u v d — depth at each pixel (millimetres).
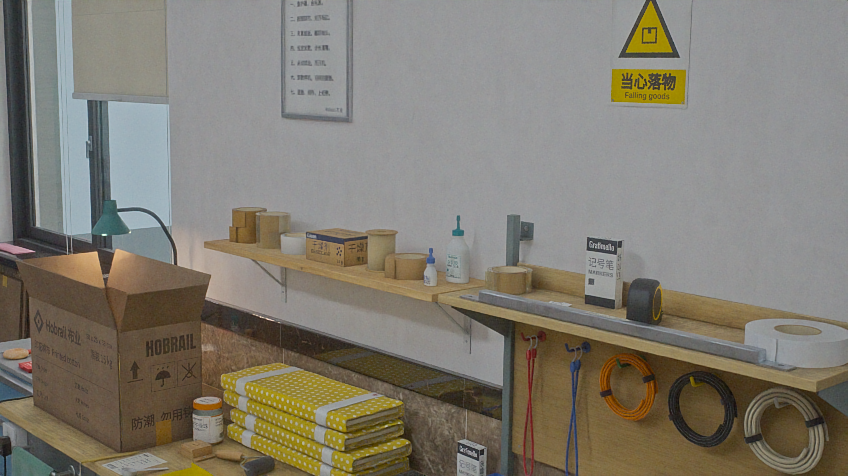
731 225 2176
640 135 2319
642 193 2329
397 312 2966
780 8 2054
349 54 2996
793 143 2061
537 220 2559
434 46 2761
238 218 3212
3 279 4914
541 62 2504
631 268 2370
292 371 3138
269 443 2982
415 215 2875
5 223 5144
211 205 3623
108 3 4098
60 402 3266
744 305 2116
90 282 3513
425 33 2781
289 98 3230
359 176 3033
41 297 3285
